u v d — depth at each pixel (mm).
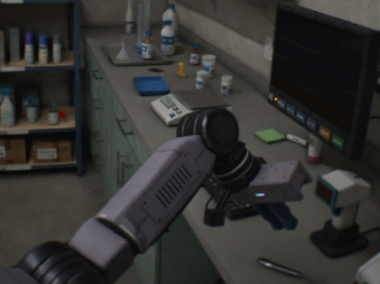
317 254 901
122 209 540
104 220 538
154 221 559
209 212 646
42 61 2711
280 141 1481
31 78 3056
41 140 2894
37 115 2937
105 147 2425
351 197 871
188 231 1540
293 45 1262
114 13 3155
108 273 496
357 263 859
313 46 1171
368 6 1345
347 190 862
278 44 1338
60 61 2764
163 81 1999
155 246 1515
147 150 1423
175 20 2673
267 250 921
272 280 822
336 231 900
